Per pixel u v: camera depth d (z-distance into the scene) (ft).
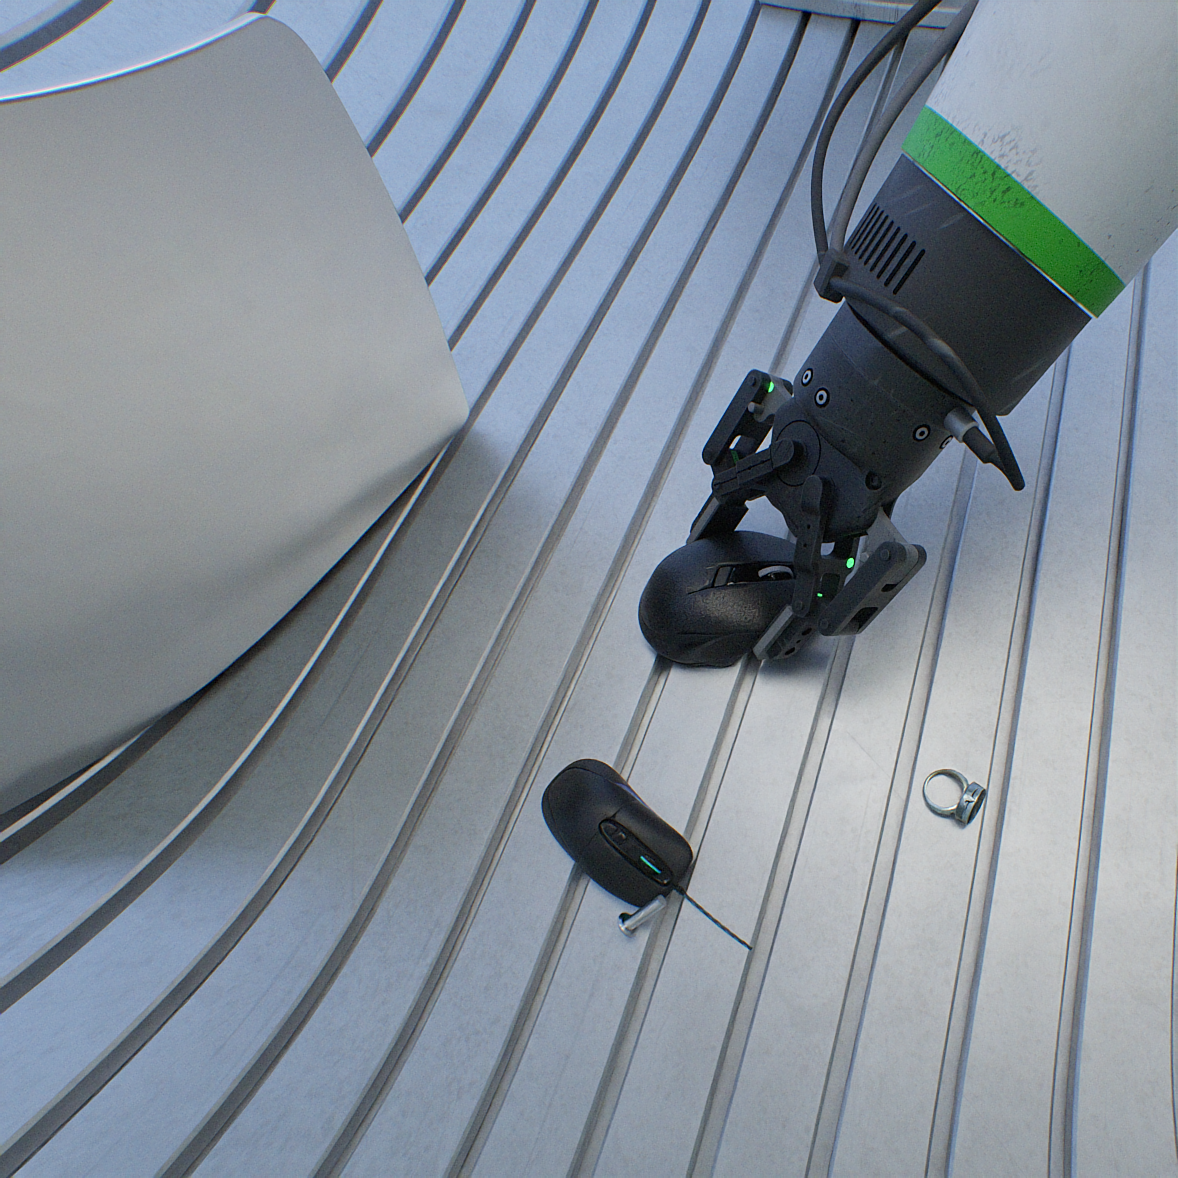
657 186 1.895
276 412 1.052
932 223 0.815
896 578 1.059
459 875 1.132
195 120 0.845
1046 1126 0.971
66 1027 1.085
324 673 1.293
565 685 1.298
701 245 1.827
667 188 1.903
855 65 2.112
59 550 0.964
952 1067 1.036
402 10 2.161
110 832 1.187
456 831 1.163
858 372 0.945
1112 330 1.623
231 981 1.085
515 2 2.212
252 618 1.262
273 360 1.005
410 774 1.207
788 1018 1.034
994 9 0.763
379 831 1.166
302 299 0.994
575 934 1.091
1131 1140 0.965
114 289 0.853
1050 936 1.073
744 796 1.177
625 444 1.509
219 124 0.858
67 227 0.816
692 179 1.905
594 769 1.155
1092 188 0.755
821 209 0.969
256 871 1.147
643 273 1.745
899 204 0.843
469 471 1.488
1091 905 1.095
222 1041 1.057
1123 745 1.199
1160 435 1.486
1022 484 0.918
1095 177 0.749
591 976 1.064
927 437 0.991
